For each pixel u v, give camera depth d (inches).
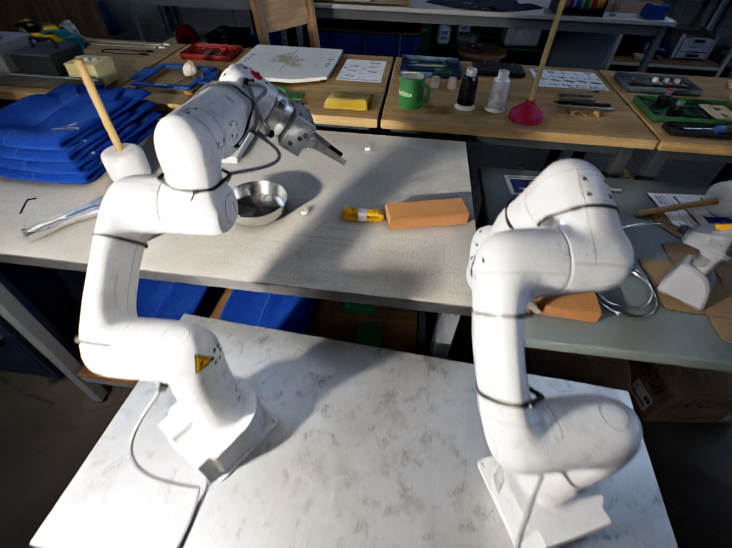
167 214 19.45
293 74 55.09
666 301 32.86
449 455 25.49
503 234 16.37
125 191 19.40
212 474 23.63
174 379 18.76
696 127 46.60
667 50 157.75
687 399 51.56
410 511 23.15
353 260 31.37
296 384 28.93
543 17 93.40
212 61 61.37
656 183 46.60
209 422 22.41
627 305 32.61
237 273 30.07
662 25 91.37
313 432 26.40
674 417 55.29
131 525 22.37
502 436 15.81
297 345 31.39
